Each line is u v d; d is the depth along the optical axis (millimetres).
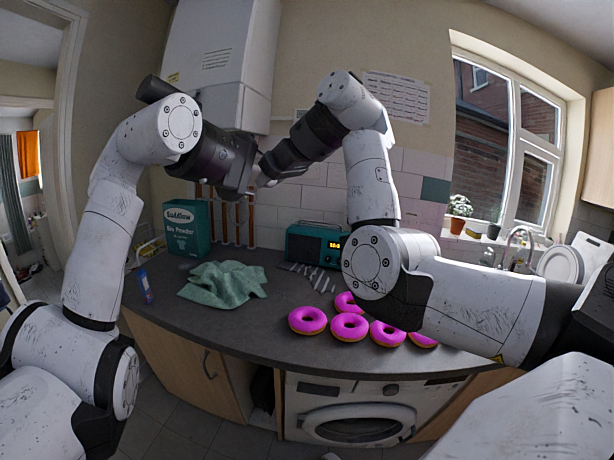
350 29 682
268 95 801
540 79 527
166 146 170
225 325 549
